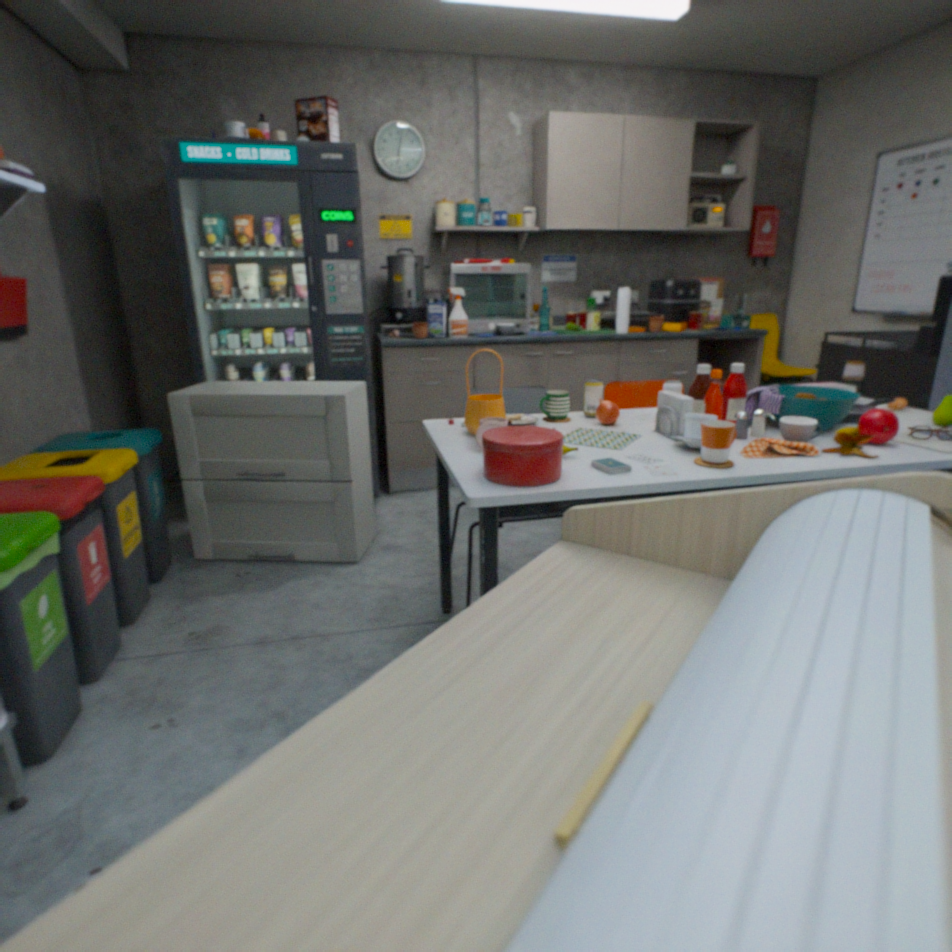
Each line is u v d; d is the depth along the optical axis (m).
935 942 0.261
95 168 3.350
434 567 2.713
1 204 2.220
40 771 1.590
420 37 3.323
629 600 0.882
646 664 0.734
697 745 0.388
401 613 2.336
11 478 2.001
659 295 3.916
